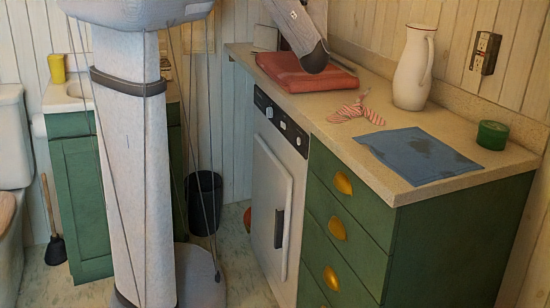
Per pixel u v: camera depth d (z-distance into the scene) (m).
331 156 1.248
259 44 2.178
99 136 1.366
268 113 1.691
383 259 1.039
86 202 1.742
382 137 1.207
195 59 2.196
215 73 2.267
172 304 1.528
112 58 1.223
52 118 1.578
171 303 1.520
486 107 1.328
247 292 1.948
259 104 1.838
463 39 1.410
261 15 2.274
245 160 2.555
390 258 1.026
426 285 1.144
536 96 1.183
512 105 1.258
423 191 0.970
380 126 1.291
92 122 1.651
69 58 1.892
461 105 1.424
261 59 1.827
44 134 1.865
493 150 1.181
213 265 1.815
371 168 1.031
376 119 1.335
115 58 1.215
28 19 1.787
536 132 1.176
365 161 1.063
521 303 1.292
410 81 1.394
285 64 1.765
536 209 1.215
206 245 2.231
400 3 1.696
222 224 2.409
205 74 2.242
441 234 1.090
